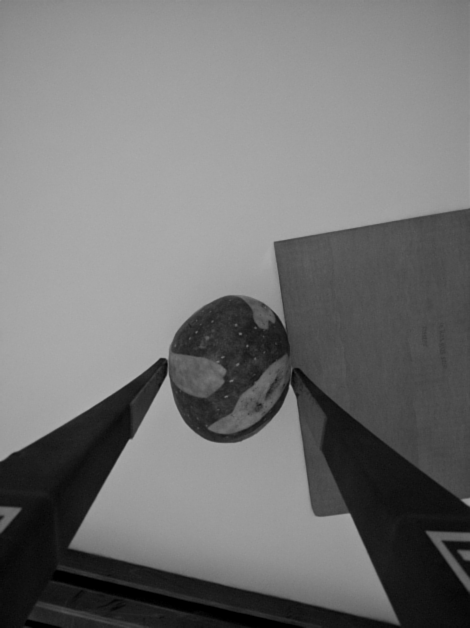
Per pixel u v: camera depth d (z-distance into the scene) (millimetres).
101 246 189
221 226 185
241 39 170
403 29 167
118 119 178
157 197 184
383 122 175
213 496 212
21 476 60
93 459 73
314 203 182
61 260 190
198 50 171
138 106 176
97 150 180
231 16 169
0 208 187
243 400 127
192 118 177
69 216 186
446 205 180
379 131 175
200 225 185
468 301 182
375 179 179
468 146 175
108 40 172
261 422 138
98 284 192
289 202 182
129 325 195
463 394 191
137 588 205
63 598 187
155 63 173
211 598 209
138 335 196
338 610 223
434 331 185
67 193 184
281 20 168
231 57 172
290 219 184
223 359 124
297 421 202
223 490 211
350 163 178
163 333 196
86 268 191
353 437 87
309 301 186
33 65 174
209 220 185
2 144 181
